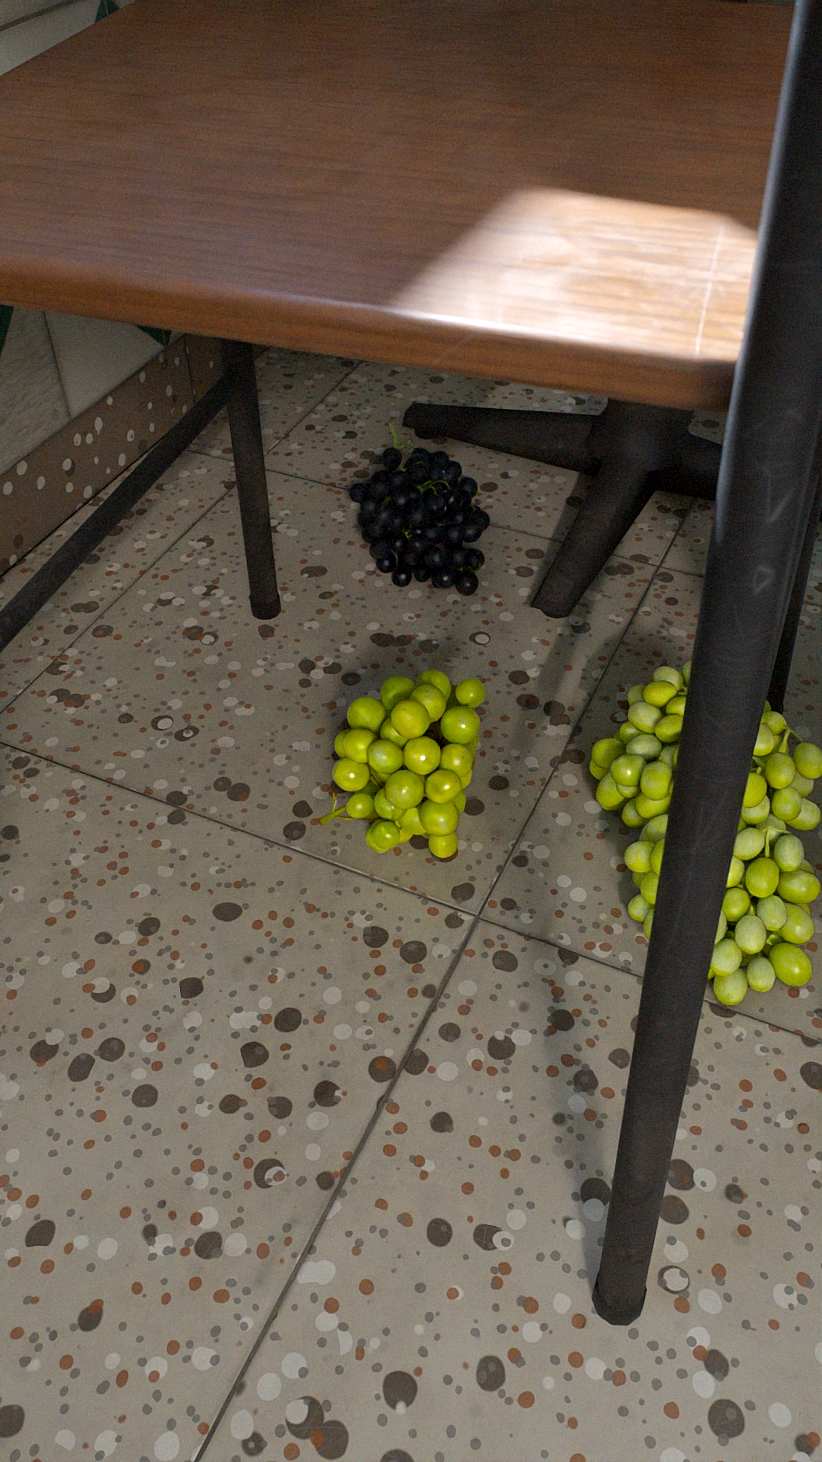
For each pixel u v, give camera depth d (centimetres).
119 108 46.0
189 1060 65.7
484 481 107.8
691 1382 53.3
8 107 46.4
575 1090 63.8
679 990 40.2
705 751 34.0
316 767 81.9
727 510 29.7
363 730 71.6
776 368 26.3
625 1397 52.9
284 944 71.2
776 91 45.5
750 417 27.7
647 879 68.6
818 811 68.3
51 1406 53.2
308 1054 65.8
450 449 112.0
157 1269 57.5
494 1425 52.2
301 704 86.6
